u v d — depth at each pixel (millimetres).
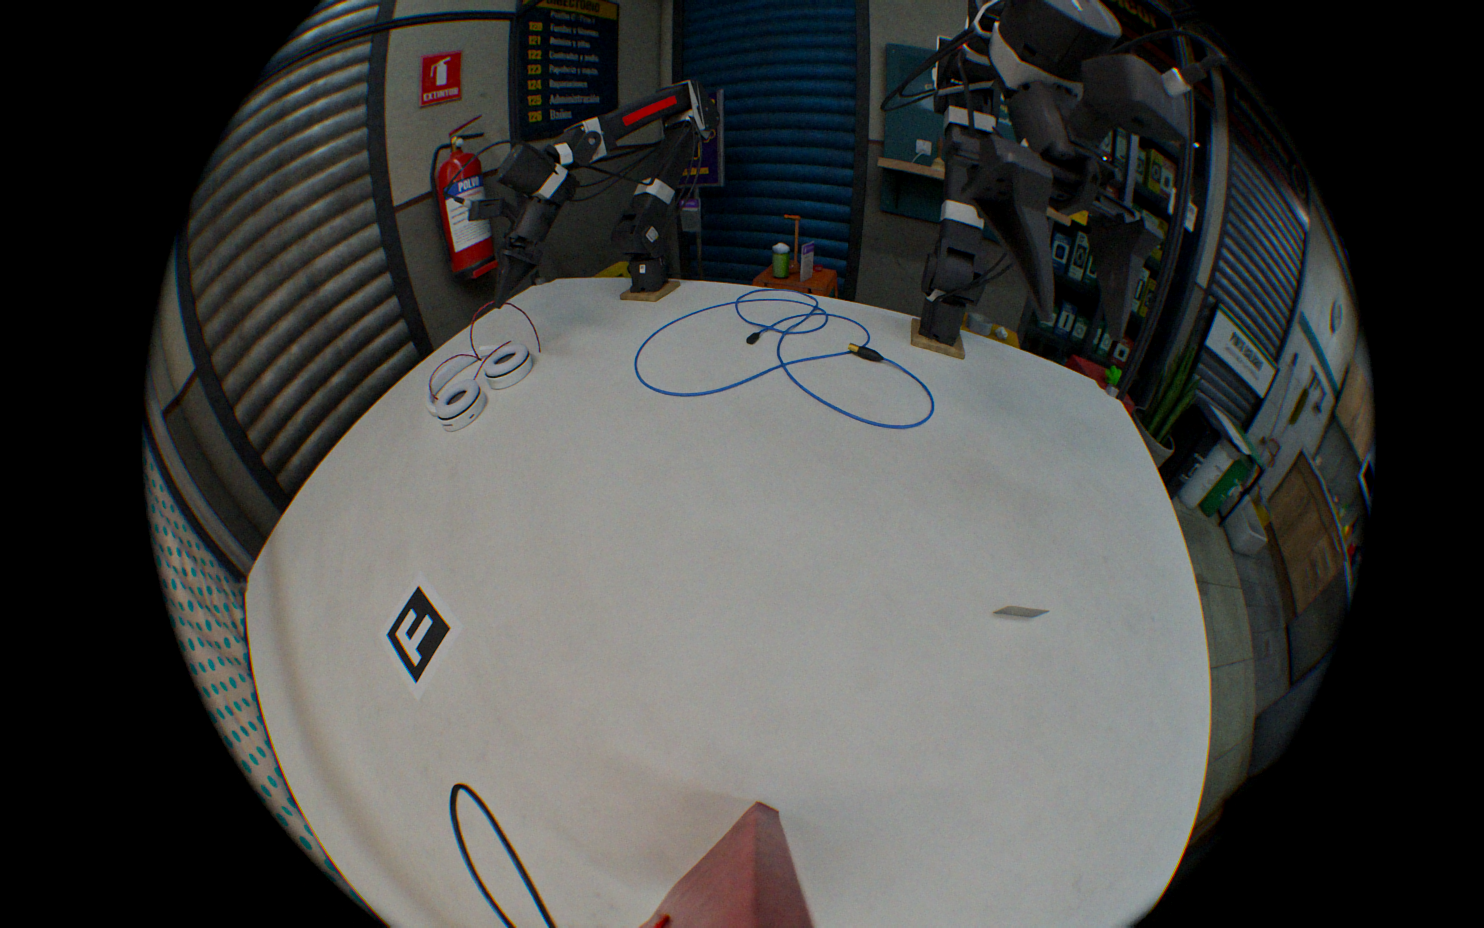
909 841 86
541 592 211
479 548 229
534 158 280
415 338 673
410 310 625
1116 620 160
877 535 254
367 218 366
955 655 179
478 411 357
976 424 346
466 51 286
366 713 81
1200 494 839
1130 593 173
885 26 639
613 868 71
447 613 179
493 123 570
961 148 116
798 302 555
